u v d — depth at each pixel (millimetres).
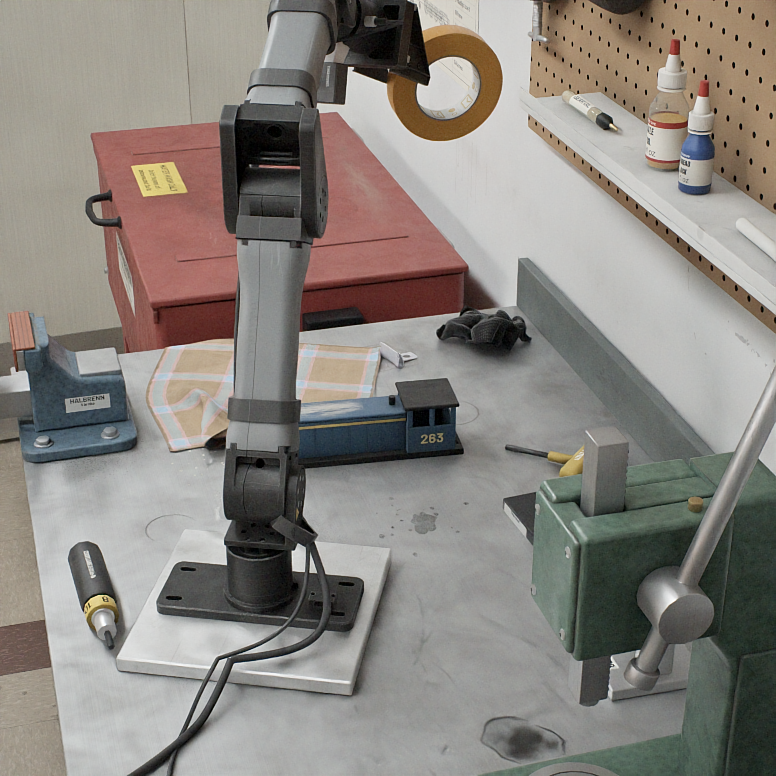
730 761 1094
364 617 1397
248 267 1353
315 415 1661
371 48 1615
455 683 1336
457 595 1455
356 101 2840
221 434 1690
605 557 966
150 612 1404
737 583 1020
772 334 1423
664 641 979
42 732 2626
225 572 1445
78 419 1717
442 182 2378
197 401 1786
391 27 1548
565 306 1885
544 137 1867
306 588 1354
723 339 1521
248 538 1381
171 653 1349
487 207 2181
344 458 1672
